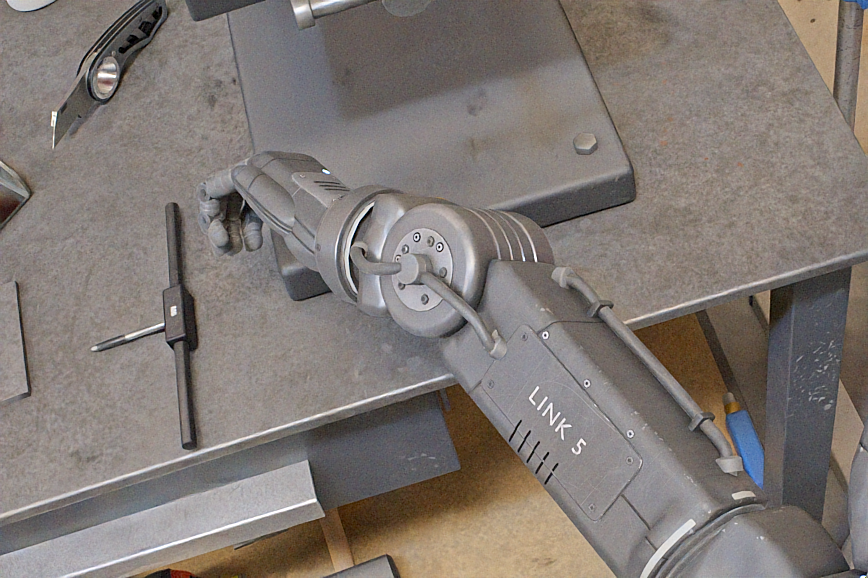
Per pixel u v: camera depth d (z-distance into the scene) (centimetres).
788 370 109.7
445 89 97.6
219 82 104.9
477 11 101.3
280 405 89.8
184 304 92.0
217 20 108.6
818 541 62.8
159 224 98.3
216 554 145.9
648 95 100.4
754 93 99.8
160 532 96.3
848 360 172.4
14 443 90.0
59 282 96.5
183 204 99.0
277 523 97.4
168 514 96.9
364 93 98.1
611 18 104.7
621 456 64.4
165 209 97.2
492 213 71.8
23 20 111.4
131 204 99.5
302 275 91.2
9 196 100.5
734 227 93.9
